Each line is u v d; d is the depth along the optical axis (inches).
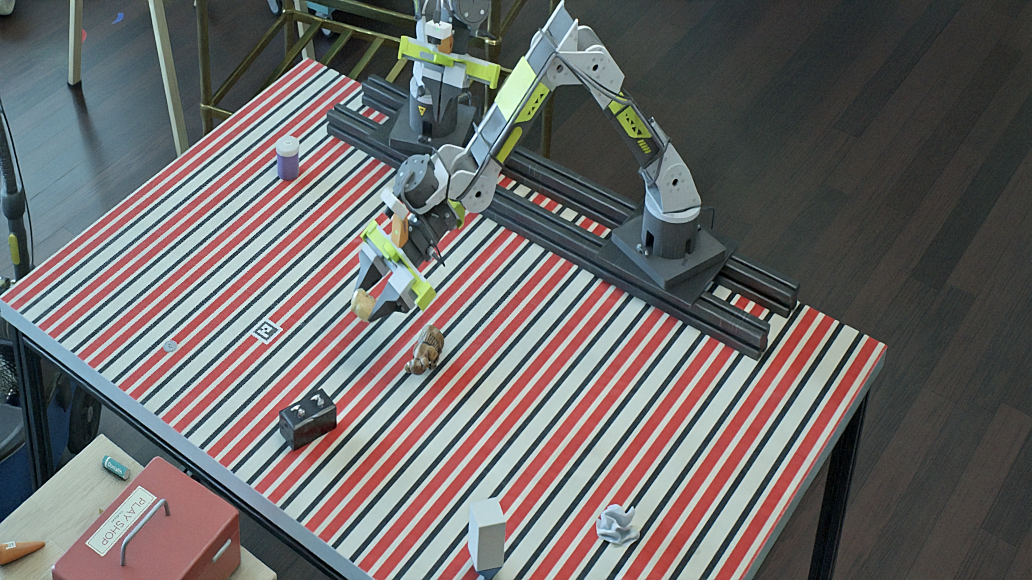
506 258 101.74
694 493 85.13
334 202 107.42
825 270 153.01
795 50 184.60
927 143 168.70
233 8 198.88
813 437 87.96
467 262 101.62
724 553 81.79
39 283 102.09
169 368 95.06
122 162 173.34
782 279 96.11
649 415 89.94
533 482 86.34
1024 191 161.29
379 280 93.77
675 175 94.20
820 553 101.25
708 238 98.18
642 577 80.82
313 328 97.29
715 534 82.82
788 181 164.60
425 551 82.88
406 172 91.03
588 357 94.00
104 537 82.09
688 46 186.45
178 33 194.68
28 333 99.94
